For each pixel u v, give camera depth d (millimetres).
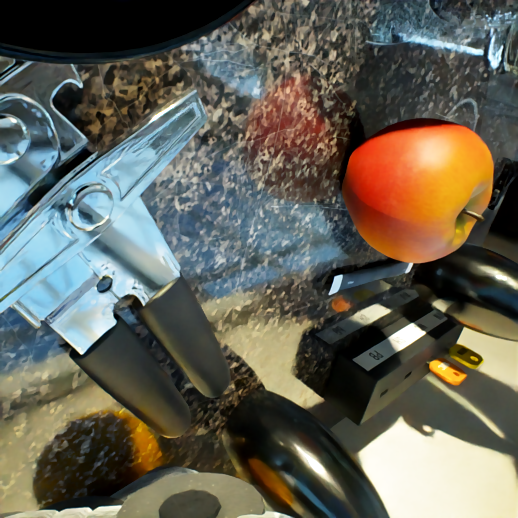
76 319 180
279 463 274
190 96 163
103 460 241
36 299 167
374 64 247
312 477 267
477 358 450
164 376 232
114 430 237
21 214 147
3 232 146
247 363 294
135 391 220
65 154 149
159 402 236
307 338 334
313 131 238
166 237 203
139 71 162
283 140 226
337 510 260
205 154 197
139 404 227
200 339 236
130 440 249
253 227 240
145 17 93
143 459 265
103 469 245
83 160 153
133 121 168
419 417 490
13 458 200
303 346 336
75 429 218
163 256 196
